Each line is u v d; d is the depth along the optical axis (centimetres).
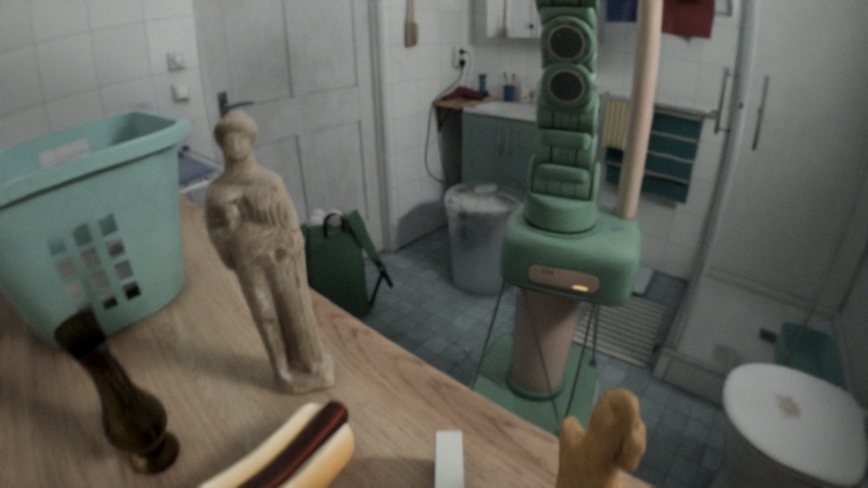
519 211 94.5
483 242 190.8
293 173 188.8
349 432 29.2
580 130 74.1
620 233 84.2
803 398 75.5
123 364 39.5
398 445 32.6
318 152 196.1
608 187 224.9
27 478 23.5
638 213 217.3
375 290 189.4
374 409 36.2
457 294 207.2
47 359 38.4
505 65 241.0
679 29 137.9
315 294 53.5
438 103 232.7
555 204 81.7
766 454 66.3
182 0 119.2
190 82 132.7
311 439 28.5
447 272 226.5
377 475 29.8
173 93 128.3
